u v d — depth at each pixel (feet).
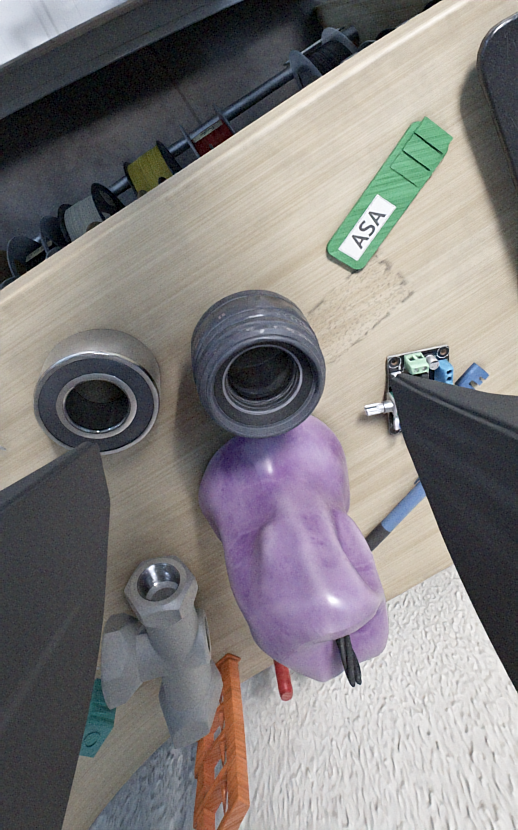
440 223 0.894
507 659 0.202
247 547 0.807
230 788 1.077
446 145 0.828
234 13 3.236
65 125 3.321
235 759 1.090
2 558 0.186
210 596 1.150
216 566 1.114
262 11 3.257
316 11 3.256
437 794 1.093
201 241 0.839
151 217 0.812
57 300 0.837
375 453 1.062
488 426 0.175
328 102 0.790
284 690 1.108
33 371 0.876
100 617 0.245
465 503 0.209
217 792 1.109
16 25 0.895
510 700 1.106
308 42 3.367
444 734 1.120
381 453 1.065
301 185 0.831
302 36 3.348
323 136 0.808
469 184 0.876
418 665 1.203
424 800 1.097
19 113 3.251
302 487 0.869
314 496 0.848
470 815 1.068
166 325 0.883
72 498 0.252
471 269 0.937
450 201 0.882
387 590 1.245
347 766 1.168
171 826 1.304
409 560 1.213
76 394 0.890
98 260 0.824
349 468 1.066
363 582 0.697
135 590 0.964
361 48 1.732
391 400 0.975
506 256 0.940
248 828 1.217
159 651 0.994
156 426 0.954
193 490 1.023
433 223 0.892
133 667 0.990
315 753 1.206
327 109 0.794
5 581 0.185
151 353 0.887
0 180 3.379
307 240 0.867
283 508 0.813
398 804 1.111
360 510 1.117
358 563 0.754
